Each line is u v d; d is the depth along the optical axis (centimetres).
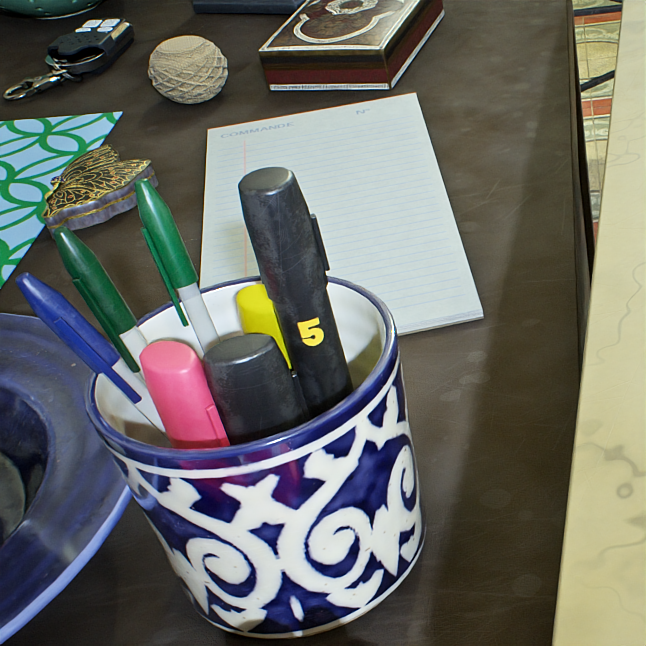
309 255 38.3
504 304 61.6
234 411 39.7
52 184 75.3
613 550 34.2
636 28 67.1
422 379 57.0
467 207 70.7
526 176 73.1
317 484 39.6
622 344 42.5
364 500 41.6
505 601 44.9
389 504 43.0
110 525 44.3
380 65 85.1
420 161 75.0
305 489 39.4
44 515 45.5
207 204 73.2
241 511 39.3
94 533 43.8
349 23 87.6
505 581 45.7
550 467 50.8
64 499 46.0
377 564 43.7
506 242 66.8
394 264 65.0
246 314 41.4
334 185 73.6
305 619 43.3
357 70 85.8
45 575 42.4
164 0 107.9
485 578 45.9
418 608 45.1
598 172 277.3
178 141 82.8
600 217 50.5
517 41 91.3
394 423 41.9
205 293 45.7
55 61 92.4
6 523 49.7
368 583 43.8
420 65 89.5
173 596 47.1
